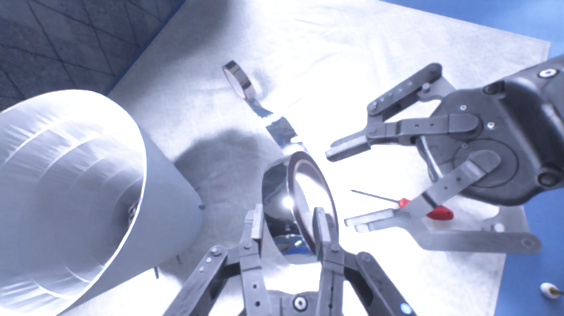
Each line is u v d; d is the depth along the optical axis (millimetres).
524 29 604
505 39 598
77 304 237
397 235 468
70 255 390
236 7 736
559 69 123
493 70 572
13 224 344
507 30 608
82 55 589
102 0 580
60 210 405
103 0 582
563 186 129
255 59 657
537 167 133
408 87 178
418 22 645
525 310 408
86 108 338
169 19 749
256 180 536
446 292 428
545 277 422
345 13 682
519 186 136
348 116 568
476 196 147
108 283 255
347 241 473
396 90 183
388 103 184
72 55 571
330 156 201
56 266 360
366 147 197
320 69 624
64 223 407
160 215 297
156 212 283
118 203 504
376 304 129
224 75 649
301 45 658
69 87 592
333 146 205
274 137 233
